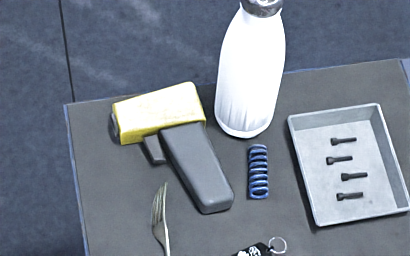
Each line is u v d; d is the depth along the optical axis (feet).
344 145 3.692
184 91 3.630
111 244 3.450
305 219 3.531
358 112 3.710
